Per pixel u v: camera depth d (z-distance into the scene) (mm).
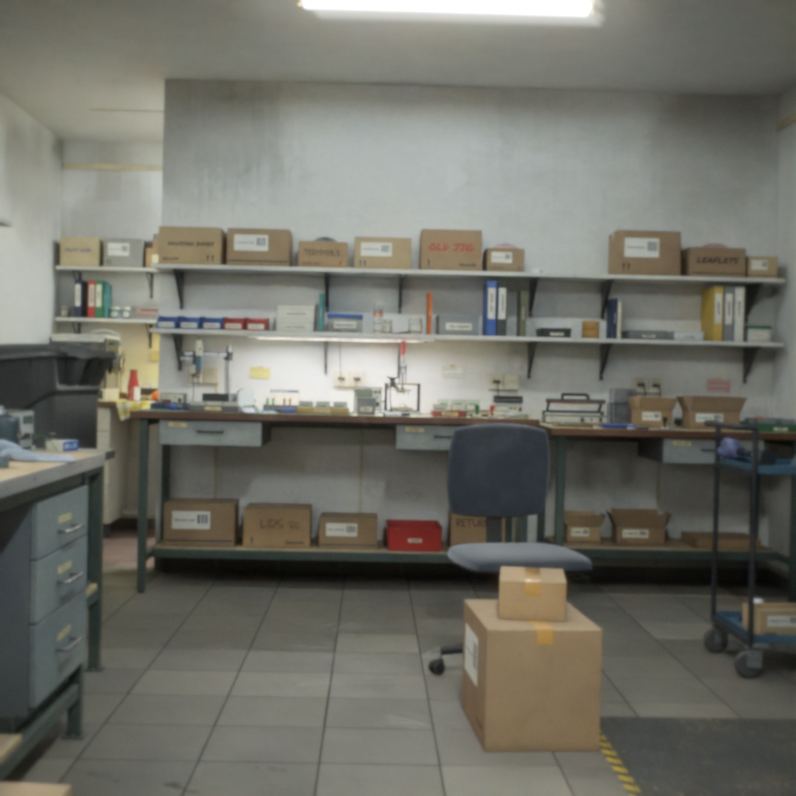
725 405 5842
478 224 6470
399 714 3773
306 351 6461
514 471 4520
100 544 4232
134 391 7609
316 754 3353
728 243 6499
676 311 6498
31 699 2920
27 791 1660
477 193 6467
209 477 6461
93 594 4158
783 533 6288
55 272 8067
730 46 5578
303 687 4078
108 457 4181
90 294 7957
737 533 6329
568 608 3741
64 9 5234
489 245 6473
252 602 5598
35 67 6241
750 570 4307
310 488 6473
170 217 6436
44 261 7792
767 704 3987
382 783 3125
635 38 5486
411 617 5329
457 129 6460
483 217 6470
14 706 2916
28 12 5287
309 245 6198
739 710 3904
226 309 6449
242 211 6443
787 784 3171
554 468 6498
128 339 8203
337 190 6452
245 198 6443
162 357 6446
